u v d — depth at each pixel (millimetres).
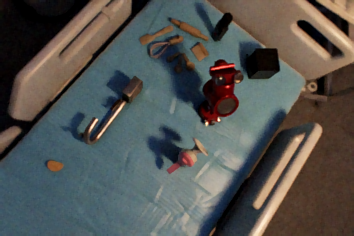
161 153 1203
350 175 2027
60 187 1111
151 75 1262
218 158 1245
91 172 1141
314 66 1359
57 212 1092
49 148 1134
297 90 1373
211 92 1061
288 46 1358
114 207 1132
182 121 1248
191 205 1184
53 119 1155
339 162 2031
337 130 2077
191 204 1184
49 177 1111
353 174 2032
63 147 1142
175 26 1325
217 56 1332
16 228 1031
